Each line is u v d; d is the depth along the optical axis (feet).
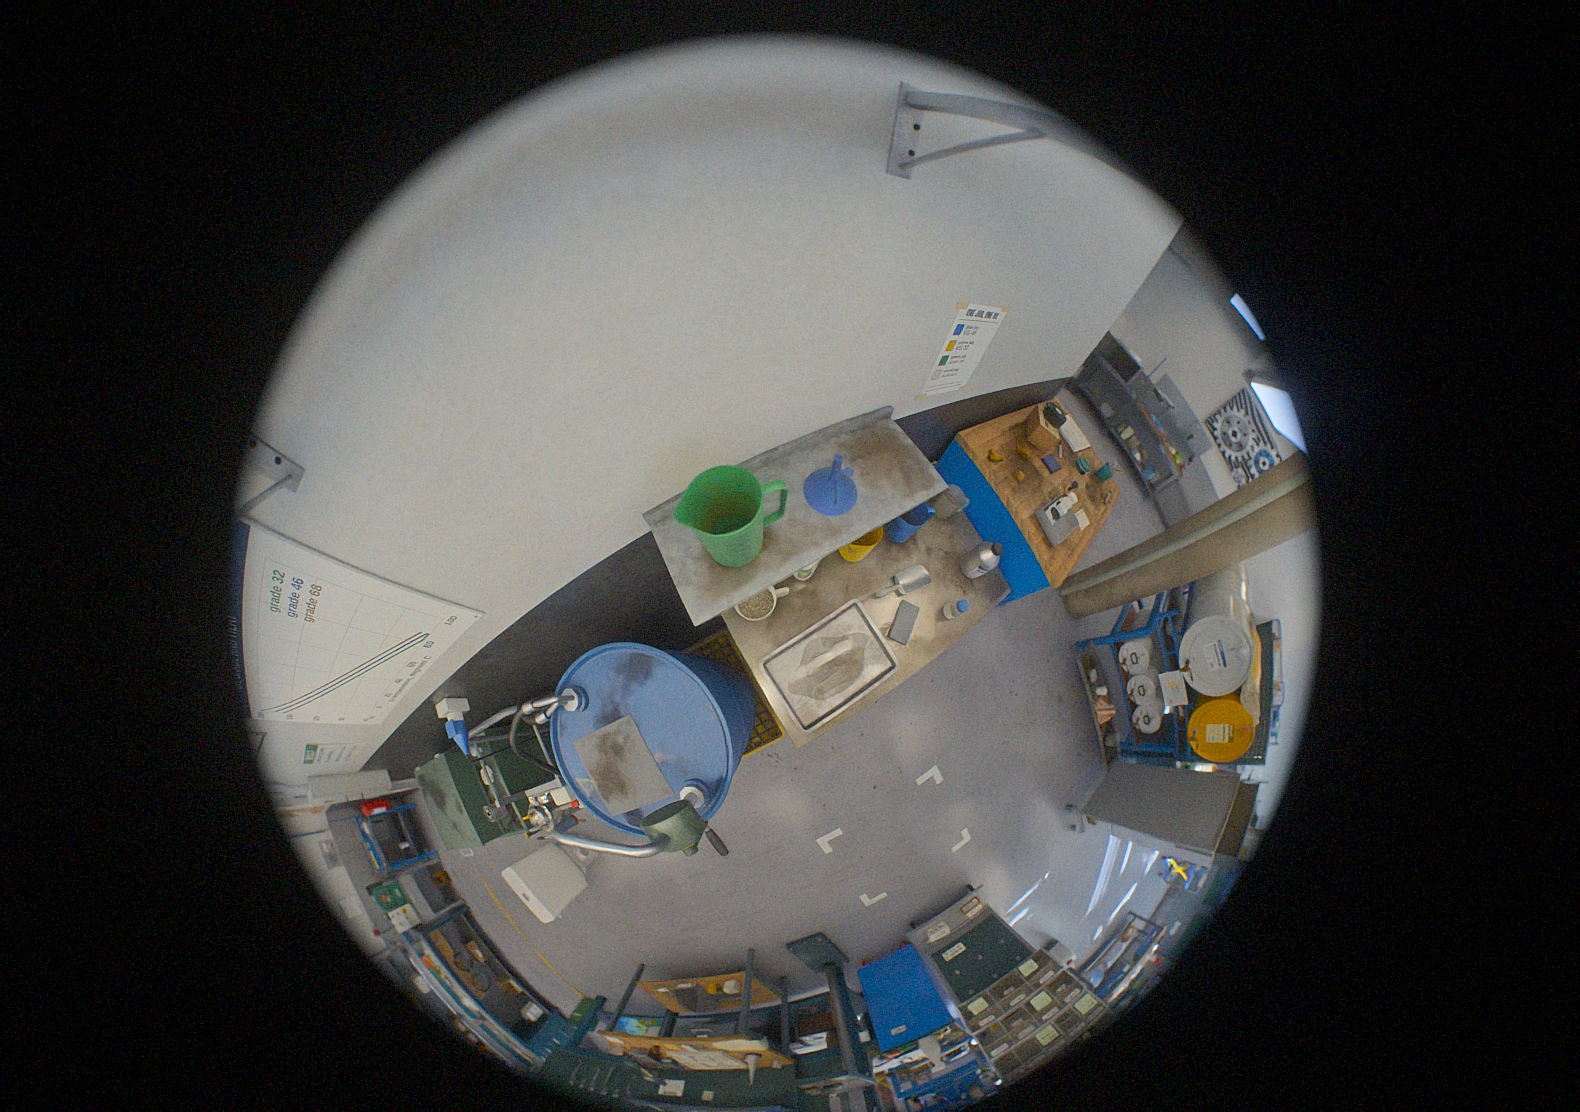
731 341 1.038
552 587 1.845
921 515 3.067
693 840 1.516
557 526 1.423
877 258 0.800
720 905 4.446
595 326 0.676
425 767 2.234
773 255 0.701
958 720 5.543
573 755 2.346
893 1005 1.862
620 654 2.611
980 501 3.210
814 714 2.903
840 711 2.821
